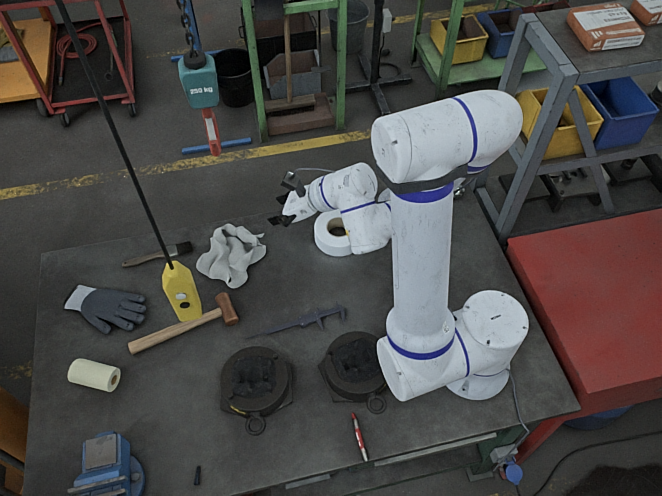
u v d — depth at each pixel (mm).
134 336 1651
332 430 1493
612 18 1449
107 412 1521
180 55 3784
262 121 3212
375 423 1504
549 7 3637
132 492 1385
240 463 1445
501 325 1356
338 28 2858
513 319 1365
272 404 1467
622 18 1449
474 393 1517
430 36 3574
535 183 1939
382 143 978
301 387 1561
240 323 1675
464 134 956
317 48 3872
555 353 1655
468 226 1885
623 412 2218
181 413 1519
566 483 2249
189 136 3377
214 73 903
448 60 3185
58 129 3408
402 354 1287
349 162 3255
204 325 1671
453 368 1335
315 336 1651
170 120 3456
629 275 1731
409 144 933
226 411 1519
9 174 3197
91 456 1351
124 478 1297
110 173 3203
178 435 1486
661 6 1479
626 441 2345
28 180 3172
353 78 3689
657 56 1414
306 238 1855
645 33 1469
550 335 1664
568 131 1583
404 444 1472
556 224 1940
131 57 3547
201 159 3267
